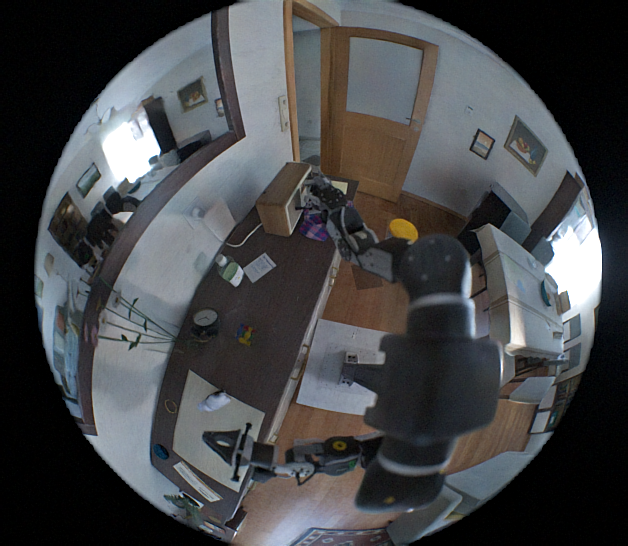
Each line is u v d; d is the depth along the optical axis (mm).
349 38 454
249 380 448
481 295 1416
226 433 225
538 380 293
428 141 1342
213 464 273
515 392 402
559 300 471
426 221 1881
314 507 514
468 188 1546
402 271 228
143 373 336
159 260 395
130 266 291
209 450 304
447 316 155
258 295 576
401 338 189
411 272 211
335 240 426
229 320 534
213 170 487
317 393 723
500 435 545
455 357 110
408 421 102
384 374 199
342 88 1009
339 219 401
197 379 430
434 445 89
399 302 1419
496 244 795
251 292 581
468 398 90
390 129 1244
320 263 632
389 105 1030
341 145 1606
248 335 482
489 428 680
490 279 812
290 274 612
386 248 279
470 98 602
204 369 451
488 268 855
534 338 461
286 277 607
